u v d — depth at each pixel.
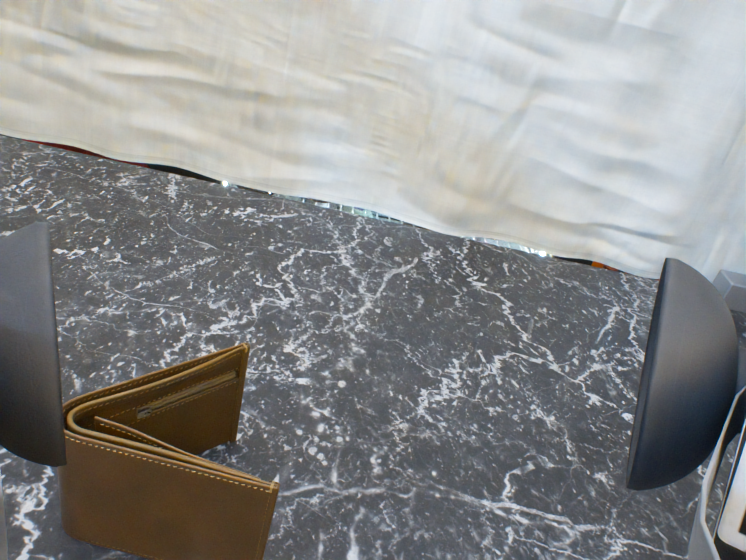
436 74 0.707
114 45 0.697
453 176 0.762
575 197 0.777
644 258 0.813
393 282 0.681
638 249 0.809
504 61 0.688
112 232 0.640
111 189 0.709
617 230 0.807
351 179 0.787
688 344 0.093
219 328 0.556
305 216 0.758
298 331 0.577
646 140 0.744
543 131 0.743
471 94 0.710
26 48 0.704
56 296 0.543
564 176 0.767
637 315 0.741
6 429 0.093
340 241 0.728
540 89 0.715
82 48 0.707
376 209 0.808
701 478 0.537
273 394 0.505
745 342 0.745
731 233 0.801
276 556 0.393
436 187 0.774
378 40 0.696
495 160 0.756
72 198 0.676
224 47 0.699
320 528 0.416
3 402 0.090
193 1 0.681
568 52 0.694
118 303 0.554
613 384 0.619
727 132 0.723
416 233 0.786
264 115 0.737
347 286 0.655
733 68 0.687
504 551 0.433
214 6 0.679
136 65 0.712
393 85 0.724
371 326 0.608
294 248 0.693
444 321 0.642
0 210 0.629
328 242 0.720
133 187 0.723
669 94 0.715
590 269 0.811
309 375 0.533
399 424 0.509
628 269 0.825
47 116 0.749
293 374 0.529
